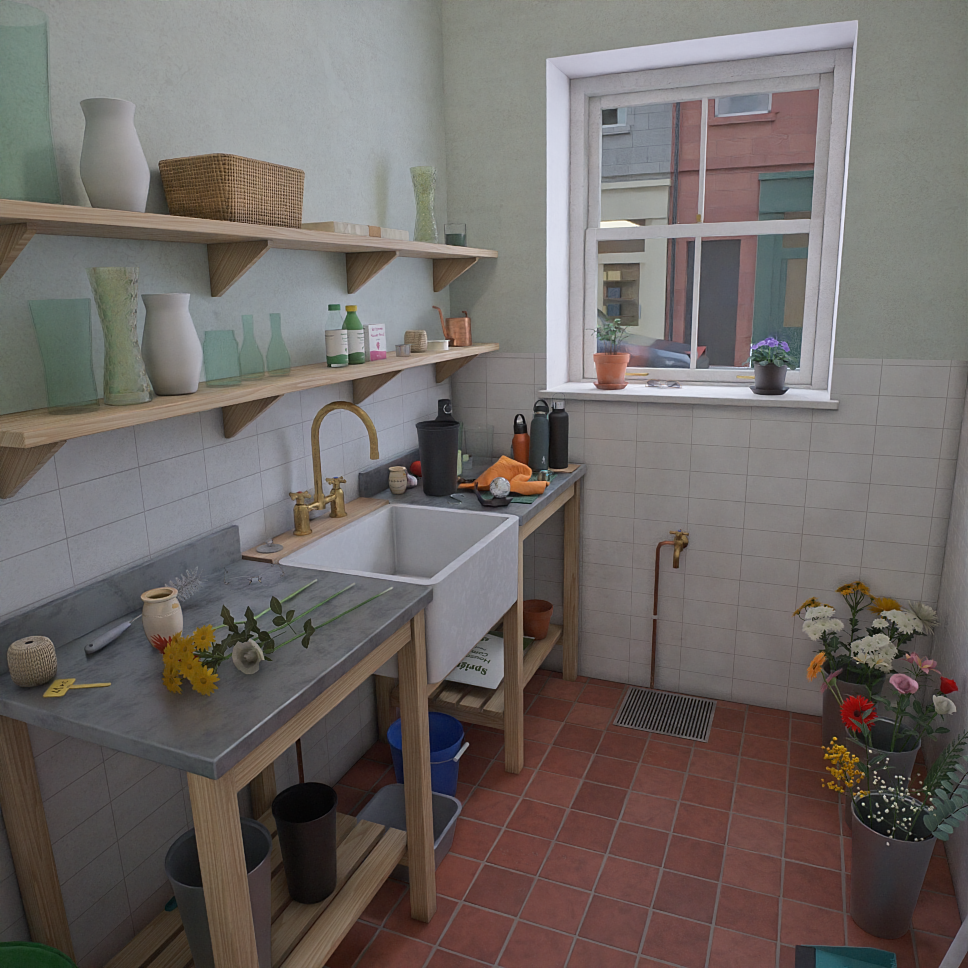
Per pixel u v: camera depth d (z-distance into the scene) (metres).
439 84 2.784
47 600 1.453
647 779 2.479
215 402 1.529
